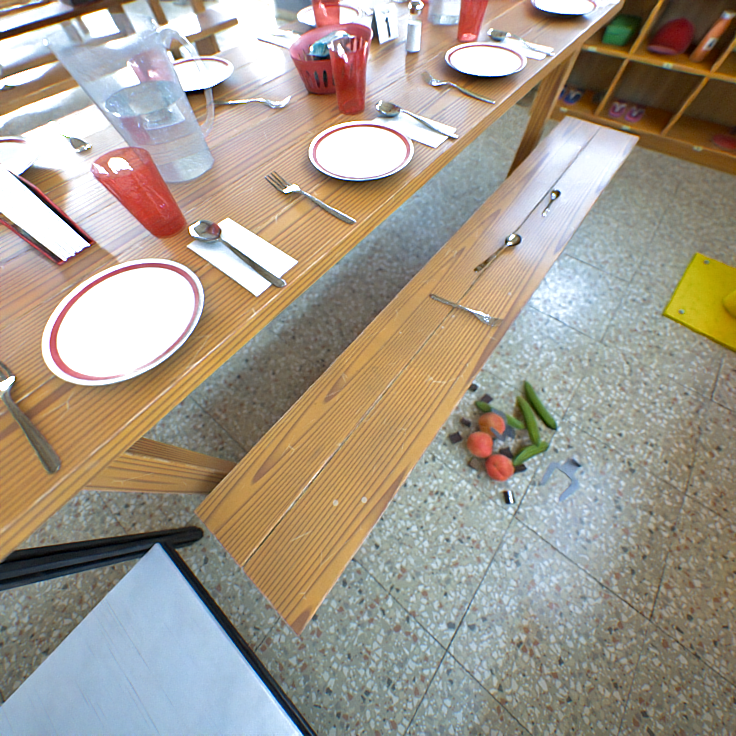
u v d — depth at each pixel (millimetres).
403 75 690
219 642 610
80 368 329
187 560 870
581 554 855
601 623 784
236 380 1139
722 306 1234
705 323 1197
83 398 328
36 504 281
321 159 512
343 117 605
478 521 900
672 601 802
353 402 619
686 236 1447
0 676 762
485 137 1903
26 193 361
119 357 343
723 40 1555
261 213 469
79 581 852
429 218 1550
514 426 1010
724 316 1211
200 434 1044
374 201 477
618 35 1592
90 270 419
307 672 752
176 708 567
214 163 537
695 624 779
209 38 1760
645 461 969
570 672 742
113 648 609
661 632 773
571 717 706
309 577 481
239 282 399
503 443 1006
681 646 759
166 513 929
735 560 841
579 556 853
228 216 467
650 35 1686
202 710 565
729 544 859
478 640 773
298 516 523
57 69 1460
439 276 776
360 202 476
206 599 672
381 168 507
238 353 1195
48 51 2760
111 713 566
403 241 1474
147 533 702
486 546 870
